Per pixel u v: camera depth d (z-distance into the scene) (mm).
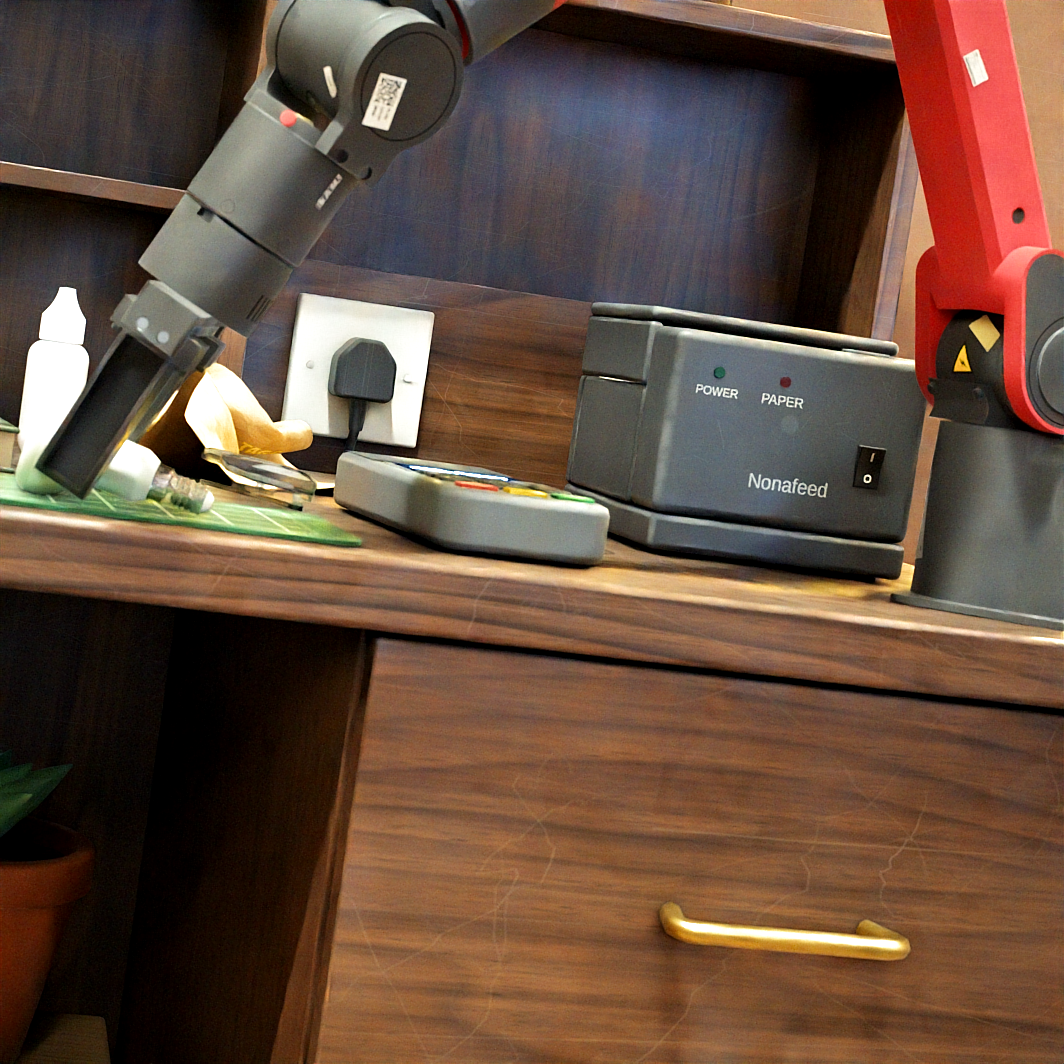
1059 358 1259
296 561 1113
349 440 1633
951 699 1217
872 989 1211
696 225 1753
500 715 1151
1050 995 1235
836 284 1712
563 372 1688
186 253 1118
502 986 1165
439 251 1711
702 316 1415
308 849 1201
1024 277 1246
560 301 1682
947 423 1297
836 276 1714
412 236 1705
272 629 1353
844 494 1385
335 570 1118
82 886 1385
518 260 1725
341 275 1644
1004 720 1214
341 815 1159
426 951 1154
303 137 1113
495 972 1163
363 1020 1150
